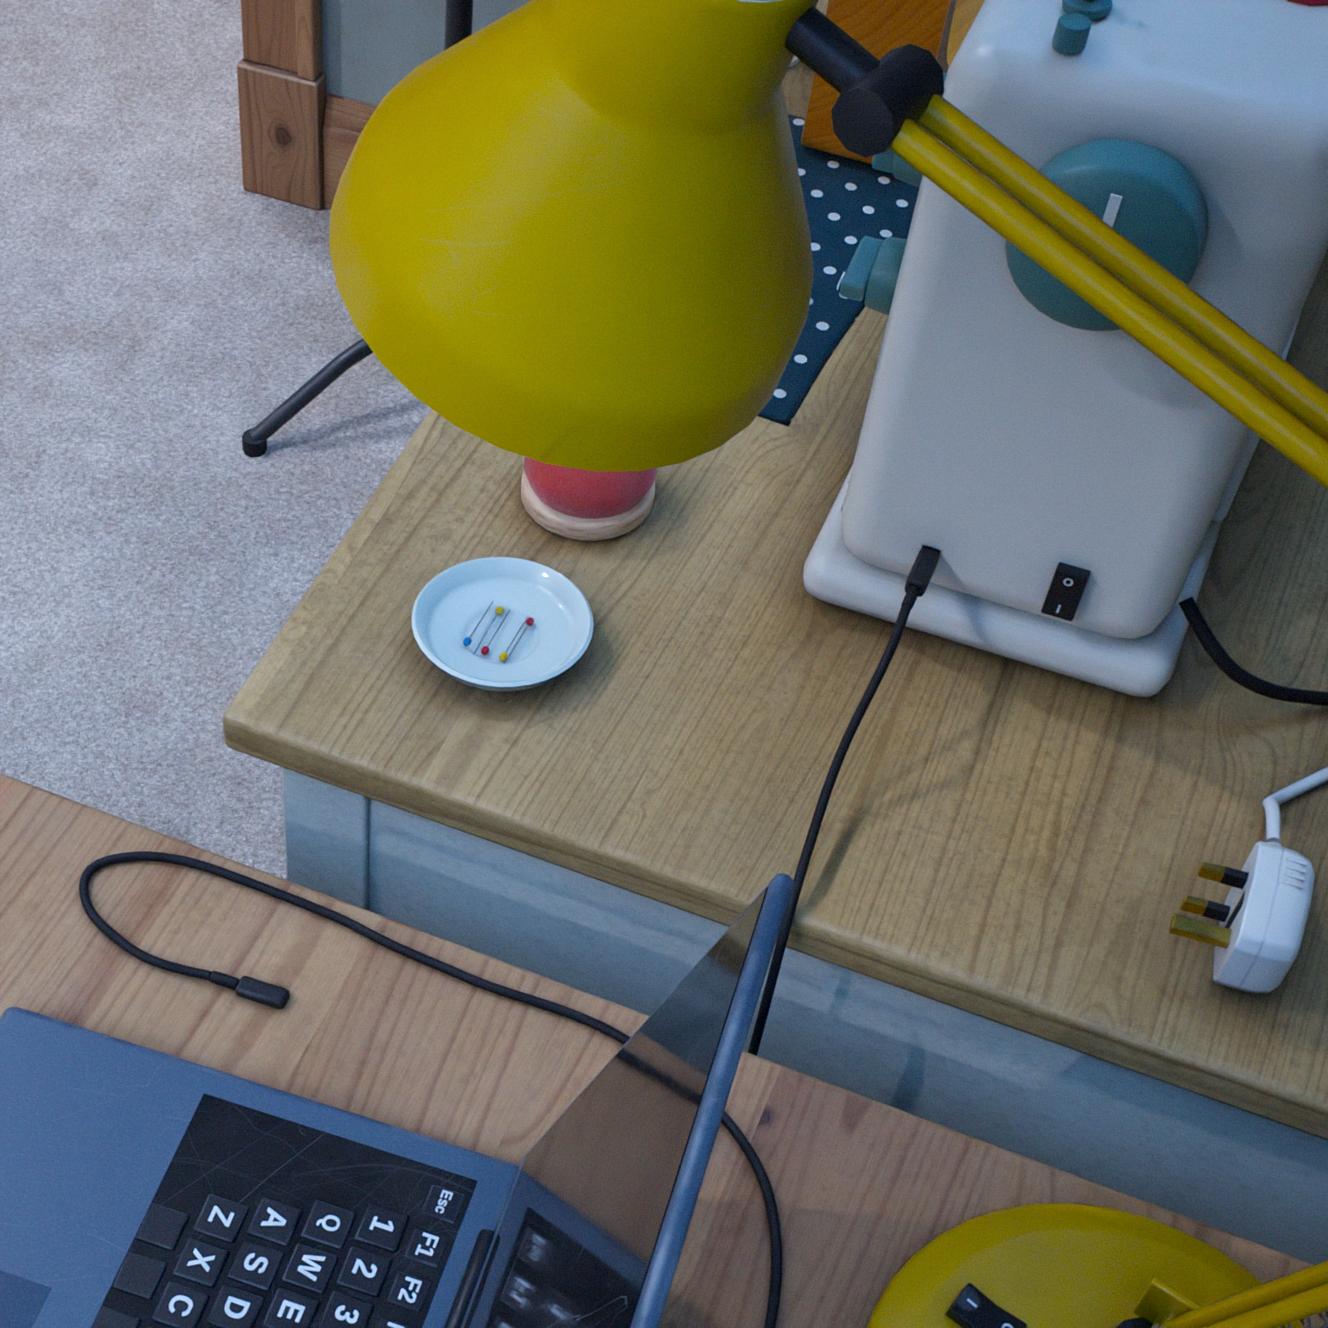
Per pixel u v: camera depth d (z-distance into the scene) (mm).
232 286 2351
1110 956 866
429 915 1041
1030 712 948
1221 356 449
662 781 927
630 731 946
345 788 955
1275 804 886
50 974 869
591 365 504
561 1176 699
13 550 2098
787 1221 794
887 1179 804
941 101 458
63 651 2012
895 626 906
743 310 509
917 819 912
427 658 975
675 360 507
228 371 2261
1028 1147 963
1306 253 764
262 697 962
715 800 920
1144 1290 744
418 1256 769
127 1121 807
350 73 2309
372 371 2257
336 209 539
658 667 969
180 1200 785
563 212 487
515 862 978
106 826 917
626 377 506
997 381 853
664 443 524
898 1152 811
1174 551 879
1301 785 912
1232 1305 648
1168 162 748
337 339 2291
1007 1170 805
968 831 907
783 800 919
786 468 1050
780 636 980
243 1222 779
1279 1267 779
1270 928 820
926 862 897
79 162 2501
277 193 2440
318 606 997
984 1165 807
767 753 936
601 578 1005
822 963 932
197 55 2636
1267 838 869
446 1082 834
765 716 950
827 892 888
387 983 864
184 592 2058
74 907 890
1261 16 770
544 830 914
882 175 1198
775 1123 820
